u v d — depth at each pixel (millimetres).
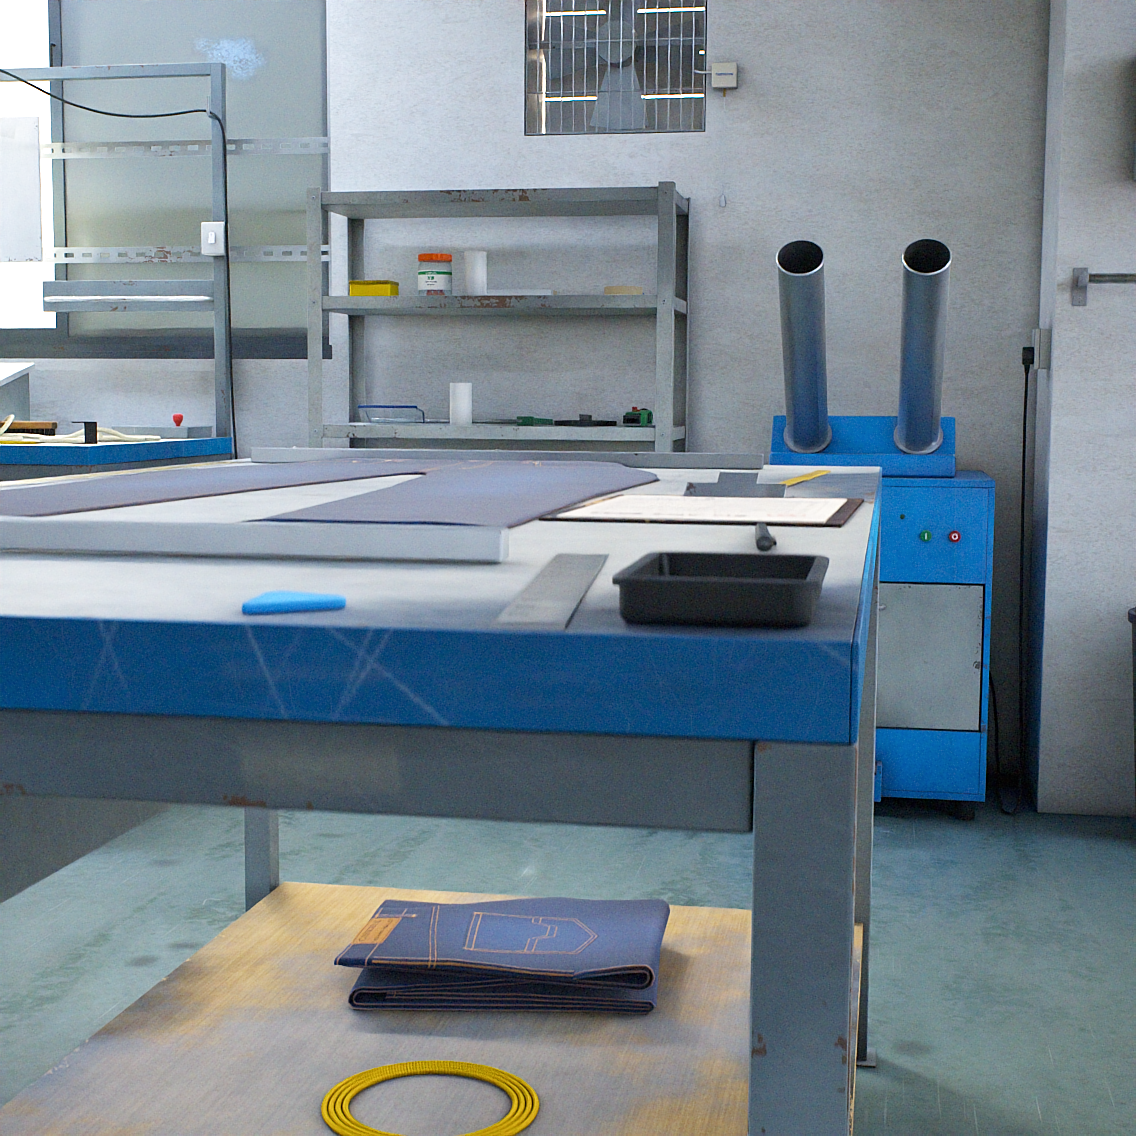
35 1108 1728
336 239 4387
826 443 3794
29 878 977
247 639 712
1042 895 3186
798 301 3382
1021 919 3039
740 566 819
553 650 688
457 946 2041
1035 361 3774
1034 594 4027
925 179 4108
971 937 2936
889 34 4089
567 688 689
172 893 3164
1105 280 3563
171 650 718
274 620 720
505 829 3644
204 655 716
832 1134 688
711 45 4167
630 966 1978
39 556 992
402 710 703
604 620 726
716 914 2388
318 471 1971
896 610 3699
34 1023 2510
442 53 4289
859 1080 2319
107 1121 1699
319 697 709
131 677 723
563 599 787
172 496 1514
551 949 2039
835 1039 683
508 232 4305
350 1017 1986
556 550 1050
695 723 681
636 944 2057
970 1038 2474
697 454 2222
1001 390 4125
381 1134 1662
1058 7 3799
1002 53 4047
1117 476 3713
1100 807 3790
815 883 679
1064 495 3737
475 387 4360
